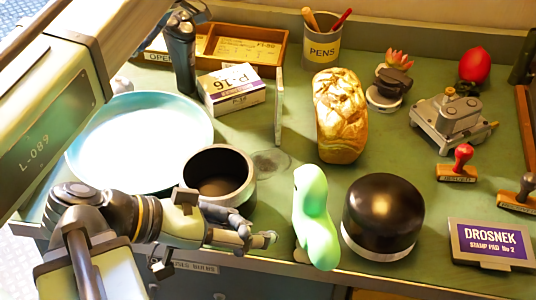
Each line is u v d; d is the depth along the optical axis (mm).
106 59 662
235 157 906
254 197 882
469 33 1149
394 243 835
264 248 778
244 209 866
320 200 798
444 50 1185
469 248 875
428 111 1037
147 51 1154
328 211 934
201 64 1154
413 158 1015
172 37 1020
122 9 666
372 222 824
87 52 612
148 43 977
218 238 739
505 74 1169
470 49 1117
